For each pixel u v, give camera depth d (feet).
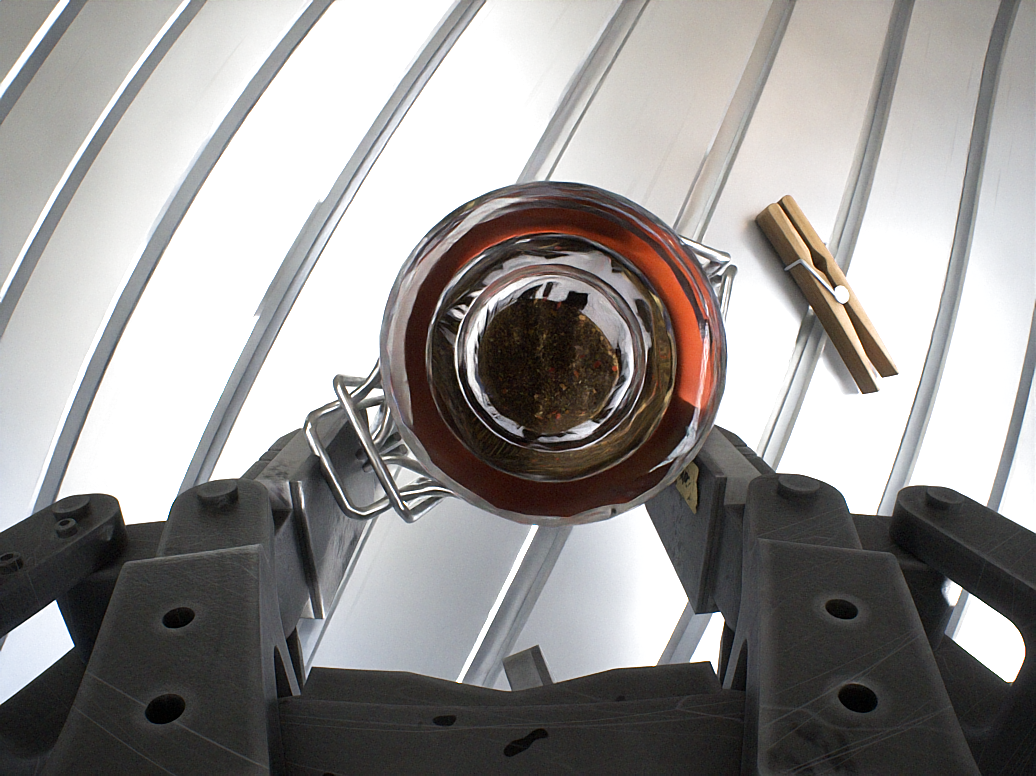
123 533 0.189
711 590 0.249
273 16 0.591
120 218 0.554
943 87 0.658
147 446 0.536
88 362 0.541
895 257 0.620
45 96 0.559
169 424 0.540
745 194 0.610
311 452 0.257
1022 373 0.653
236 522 0.186
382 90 0.590
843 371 0.600
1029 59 0.682
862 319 0.569
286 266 0.569
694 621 0.585
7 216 0.542
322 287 0.565
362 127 0.584
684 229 0.642
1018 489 0.608
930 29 0.668
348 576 0.543
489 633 0.585
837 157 0.626
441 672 0.539
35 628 0.503
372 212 0.576
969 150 0.696
